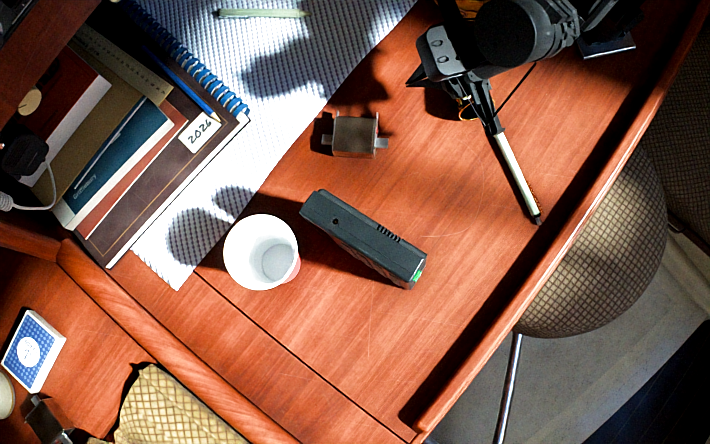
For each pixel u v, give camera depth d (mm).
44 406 700
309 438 729
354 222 626
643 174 913
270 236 738
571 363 1334
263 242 746
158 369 715
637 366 1362
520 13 497
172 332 769
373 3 811
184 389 714
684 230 1123
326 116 794
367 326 744
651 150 1090
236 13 821
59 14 556
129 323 709
